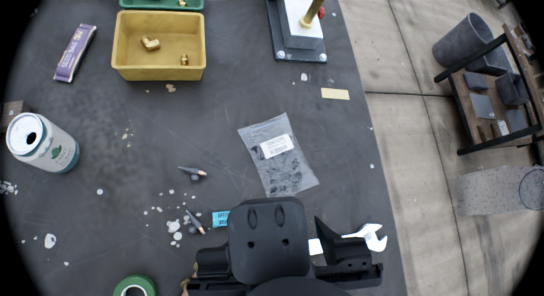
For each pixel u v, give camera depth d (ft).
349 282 0.635
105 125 1.302
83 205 1.166
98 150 1.258
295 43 1.737
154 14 1.384
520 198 4.349
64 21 1.375
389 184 5.396
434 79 6.862
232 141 1.491
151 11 1.374
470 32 5.922
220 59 1.621
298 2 1.743
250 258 0.454
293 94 1.711
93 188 1.202
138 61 1.444
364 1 6.955
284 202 0.459
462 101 6.109
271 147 1.466
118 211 1.211
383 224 1.638
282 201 0.460
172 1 1.628
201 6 1.482
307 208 1.513
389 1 7.358
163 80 1.469
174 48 1.536
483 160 6.661
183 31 1.558
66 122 1.241
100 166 1.241
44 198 1.112
